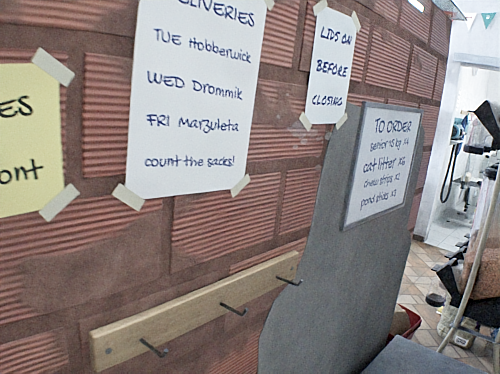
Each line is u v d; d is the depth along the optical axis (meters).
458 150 5.158
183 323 0.553
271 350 0.806
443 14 1.138
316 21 0.641
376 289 1.240
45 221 0.382
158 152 0.464
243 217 0.624
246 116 0.566
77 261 0.420
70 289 0.421
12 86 0.322
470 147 1.476
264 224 0.674
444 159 4.148
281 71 0.609
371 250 1.110
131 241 0.470
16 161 0.343
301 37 0.626
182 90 0.468
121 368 0.504
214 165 0.541
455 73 3.902
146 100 0.434
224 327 0.662
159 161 0.468
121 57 0.402
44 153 0.362
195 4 0.450
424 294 3.086
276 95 0.611
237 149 0.569
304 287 0.847
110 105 0.405
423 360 1.313
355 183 0.901
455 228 5.008
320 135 0.743
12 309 0.370
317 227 0.824
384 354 1.346
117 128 0.418
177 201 0.509
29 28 0.322
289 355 0.878
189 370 0.618
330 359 1.091
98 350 0.448
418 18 0.980
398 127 1.018
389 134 0.983
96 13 0.367
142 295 0.507
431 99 1.209
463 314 1.507
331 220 0.866
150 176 0.464
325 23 0.658
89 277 0.437
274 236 0.714
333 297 0.985
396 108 0.966
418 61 1.040
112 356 0.467
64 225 0.399
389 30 0.864
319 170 0.776
